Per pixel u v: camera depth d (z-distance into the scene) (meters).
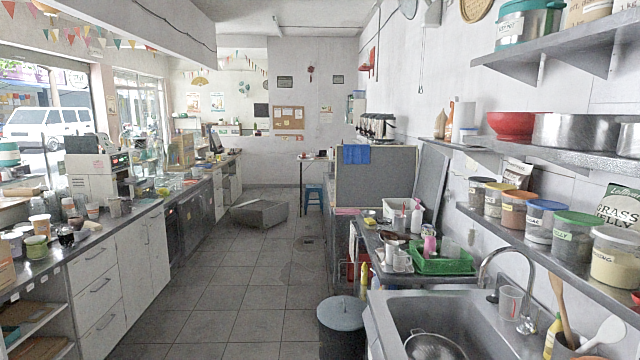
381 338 1.298
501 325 1.383
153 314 2.709
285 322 2.623
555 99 1.302
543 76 1.369
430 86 2.663
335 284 2.905
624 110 1.016
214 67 5.624
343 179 2.892
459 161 2.141
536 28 1.153
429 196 2.533
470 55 1.996
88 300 1.956
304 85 6.748
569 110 1.231
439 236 2.290
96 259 2.028
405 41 3.370
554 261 0.928
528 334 1.322
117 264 2.249
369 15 5.074
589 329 1.141
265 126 9.847
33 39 4.827
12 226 2.095
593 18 0.851
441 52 2.440
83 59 5.912
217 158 5.143
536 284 1.409
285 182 7.180
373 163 2.886
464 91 2.073
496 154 1.666
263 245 4.118
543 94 1.369
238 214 4.693
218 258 3.745
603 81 1.089
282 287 3.142
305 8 4.758
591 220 0.902
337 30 6.032
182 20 4.219
